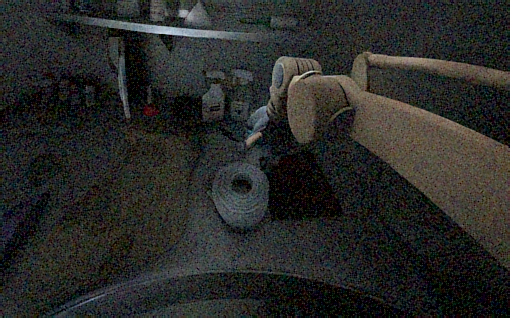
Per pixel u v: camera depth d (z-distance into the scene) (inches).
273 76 13.43
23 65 35.01
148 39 35.57
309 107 7.94
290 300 13.73
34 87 35.45
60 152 20.84
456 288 15.81
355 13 36.61
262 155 24.69
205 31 27.00
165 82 36.26
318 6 36.22
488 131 40.00
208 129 30.05
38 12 25.88
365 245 15.56
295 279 13.67
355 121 7.24
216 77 31.96
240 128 31.04
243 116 32.46
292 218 16.14
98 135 23.82
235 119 32.69
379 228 16.62
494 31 38.30
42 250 13.42
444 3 37.41
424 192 4.70
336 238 15.49
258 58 36.50
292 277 13.66
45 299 12.67
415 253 16.10
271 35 27.35
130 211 15.17
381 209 17.82
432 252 24.51
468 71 5.05
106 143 22.74
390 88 38.35
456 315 15.93
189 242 14.41
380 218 17.22
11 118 25.53
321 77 9.43
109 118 27.93
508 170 3.70
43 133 23.20
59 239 13.66
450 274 15.94
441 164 4.36
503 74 4.66
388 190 28.90
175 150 22.15
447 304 15.88
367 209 17.59
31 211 15.19
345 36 36.86
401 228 25.32
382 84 37.21
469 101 39.43
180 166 19.26
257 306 15.03
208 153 24.45
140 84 36.14
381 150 5.72
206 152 24.61
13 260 14.83
